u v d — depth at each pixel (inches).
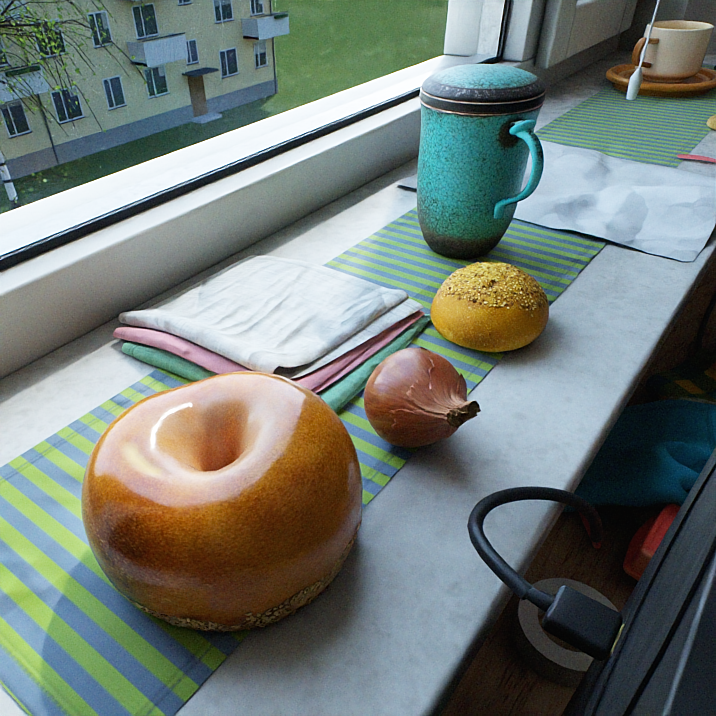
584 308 15.87
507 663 13.60
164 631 9.14
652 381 19.96
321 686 8.46
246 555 8.05
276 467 8.42
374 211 21.26
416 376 10.78
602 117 29.01
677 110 29.50
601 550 15.84
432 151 16.24
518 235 19.31
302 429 8.90
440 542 10.27
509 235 19.34
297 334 14.37
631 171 22.83
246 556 8.05
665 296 16.20
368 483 11.32
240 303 15.57
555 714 12.72
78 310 15.26
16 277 14.07
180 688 8.47
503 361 14.19
